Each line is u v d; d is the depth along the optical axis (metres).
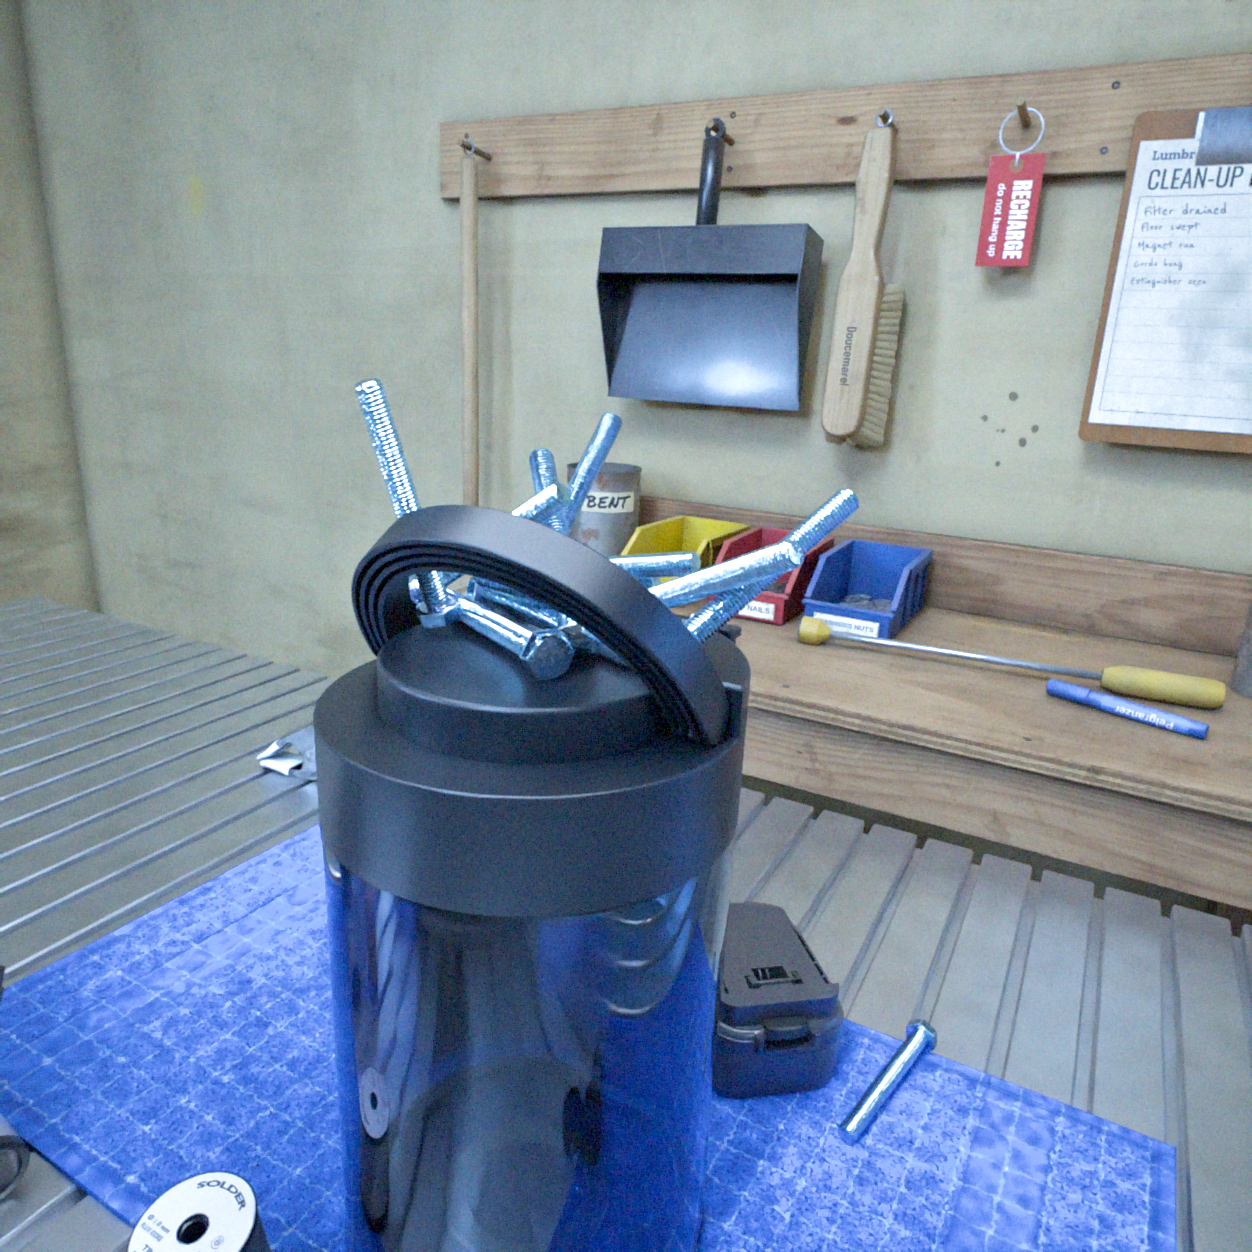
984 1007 0.560
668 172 1.181
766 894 0.666
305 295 1.555
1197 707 0.852
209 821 0.730
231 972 0.555
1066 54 0.965
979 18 0.995
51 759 0.828
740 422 1.236
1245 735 0.792
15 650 1.085
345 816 0.295
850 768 0.836
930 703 0.832
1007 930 0.637
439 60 1.325
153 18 1.571
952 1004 0.561
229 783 0.792
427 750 0.296
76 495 1.986
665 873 0.294
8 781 0.778
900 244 1.087
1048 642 1.029
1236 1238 0.418
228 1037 0.504
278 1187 0.418
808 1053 0.473
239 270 1.615
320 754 0.305
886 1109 0.476
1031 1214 0.421
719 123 1.086
